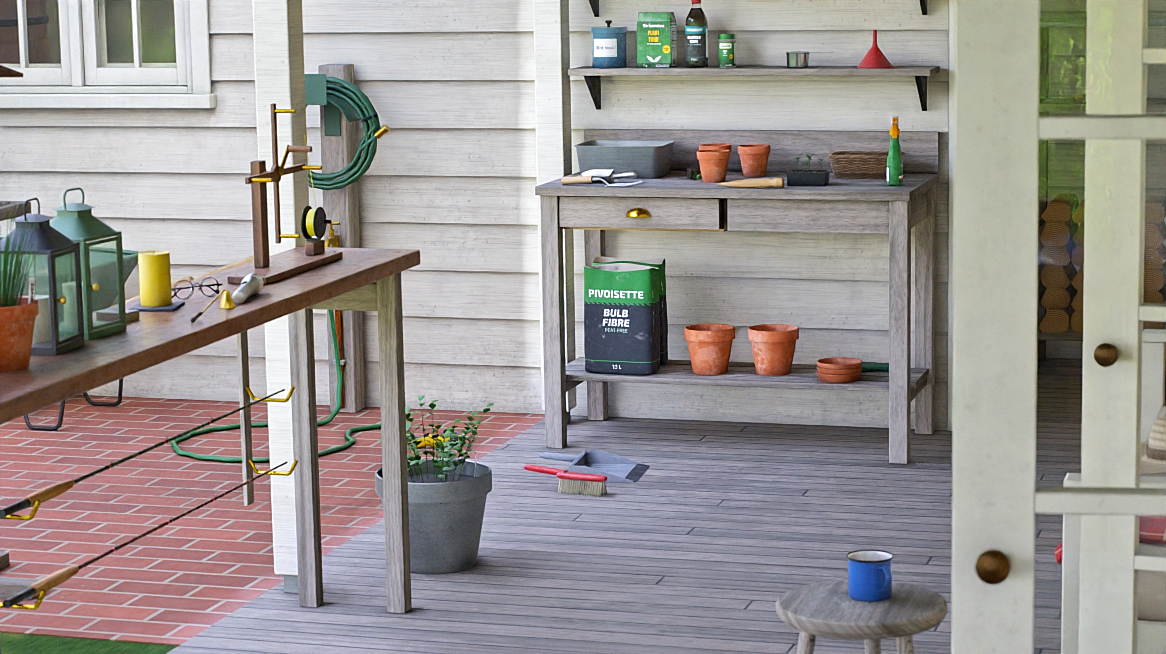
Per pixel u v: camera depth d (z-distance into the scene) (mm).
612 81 8874
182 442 8741
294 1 6516
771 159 8708
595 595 6676
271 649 6232
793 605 4751
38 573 7003
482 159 9048
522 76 8950
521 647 6212
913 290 8679
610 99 8880
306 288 5800
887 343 8733
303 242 6618
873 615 4673
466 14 8979
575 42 8887
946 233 8618
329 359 9201
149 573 6983
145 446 8685
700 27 8594
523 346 9117
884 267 8686
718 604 6566
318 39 9167
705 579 6816
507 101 8990
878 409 8773
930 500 7677
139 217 9471
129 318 5358
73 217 5144
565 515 7574
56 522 7600
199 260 9429
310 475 6550
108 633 6397
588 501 7750
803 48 8654
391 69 9091
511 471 8189
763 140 8706
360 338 9230
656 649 6174
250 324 5476
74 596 6756
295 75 6536
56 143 9535
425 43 9049
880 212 8096
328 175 8997
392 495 6492
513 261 9073
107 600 6710
